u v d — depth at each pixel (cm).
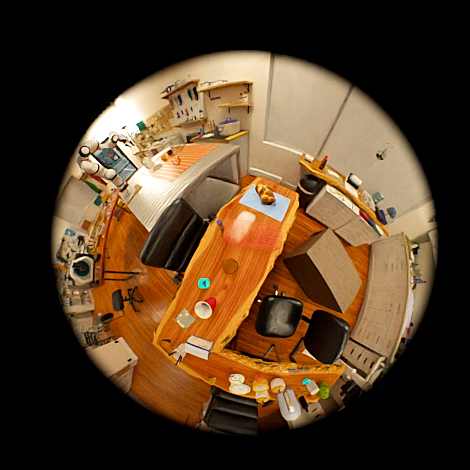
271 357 87.4
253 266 55.8
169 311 46.6
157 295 115.0
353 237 110.4
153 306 108.7
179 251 59.7
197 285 52.6
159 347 36.1
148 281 121.1
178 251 59.0
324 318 46.1
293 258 95.6
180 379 62.2
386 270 72.0
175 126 93.8
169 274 126.1
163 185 62.9
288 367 34.6
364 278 113.4
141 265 129.0
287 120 66.8
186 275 54.2
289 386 25.6
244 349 93.8
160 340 38.5
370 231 79.4
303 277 96.1
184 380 62.6
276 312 73.0
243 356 41.1
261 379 28.0
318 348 36.2
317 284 76.0
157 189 62.1
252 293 51.3
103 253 60.1
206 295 50.9
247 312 48.4
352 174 72.3
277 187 73.7
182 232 57.4
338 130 44.3
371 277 100.3
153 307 108.1
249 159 151.5
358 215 80.2
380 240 100.8
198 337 41.9
